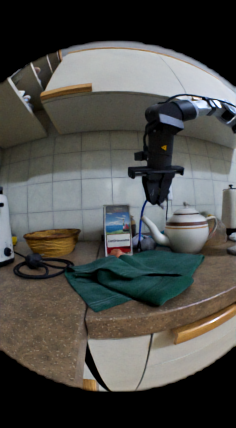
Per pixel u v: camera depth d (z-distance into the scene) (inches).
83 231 29.67
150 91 17.08
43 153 28.94
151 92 17.09
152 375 7.17
